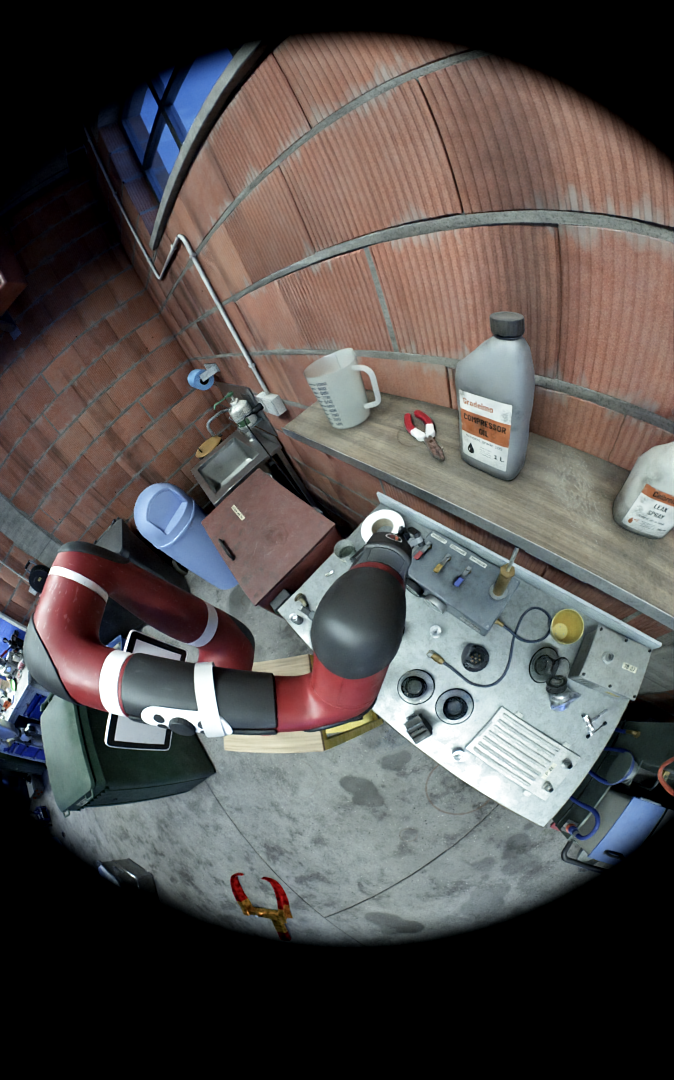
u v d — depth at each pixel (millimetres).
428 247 305
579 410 327
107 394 1553
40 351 998
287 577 1006
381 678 247
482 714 516
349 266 425
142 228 734
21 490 1182
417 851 560
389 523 999
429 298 382
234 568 1086
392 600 256
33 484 1263
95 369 1400
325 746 589
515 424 300
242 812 857
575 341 263
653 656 408
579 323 240
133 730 284
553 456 377
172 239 686
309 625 853
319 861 580
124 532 1711
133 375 1652
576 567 262
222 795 949
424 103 102
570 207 135
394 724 571
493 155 134
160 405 1918
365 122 157
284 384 1026
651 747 252
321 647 228
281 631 1751
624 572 227
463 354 424
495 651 619
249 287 677
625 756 301
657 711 493
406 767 963
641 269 126
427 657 677
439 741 503
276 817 831
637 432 261
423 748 501
